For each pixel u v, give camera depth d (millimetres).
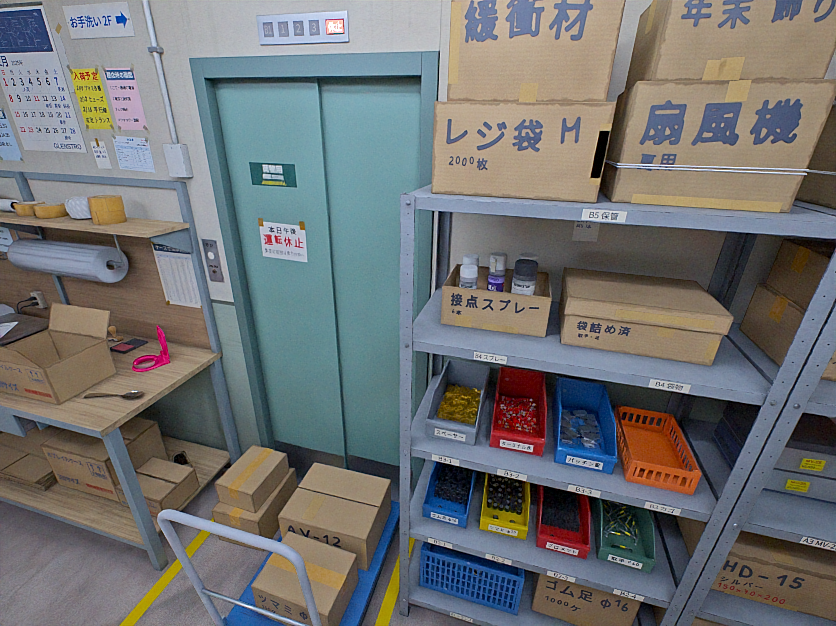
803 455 1044
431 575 1612
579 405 1412
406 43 1183
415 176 1387
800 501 1075
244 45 1313
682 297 1026
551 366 986
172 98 1458
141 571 1721
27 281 2073
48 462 1968
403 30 1171
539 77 833
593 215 825
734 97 763
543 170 877
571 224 1256
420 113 1302
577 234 1262
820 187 934
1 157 1797
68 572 1710
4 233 1972
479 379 1481
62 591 1639
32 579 1680
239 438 2131
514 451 1222
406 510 1335
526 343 1068
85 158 1673
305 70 1280
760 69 757
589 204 858
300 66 1279
